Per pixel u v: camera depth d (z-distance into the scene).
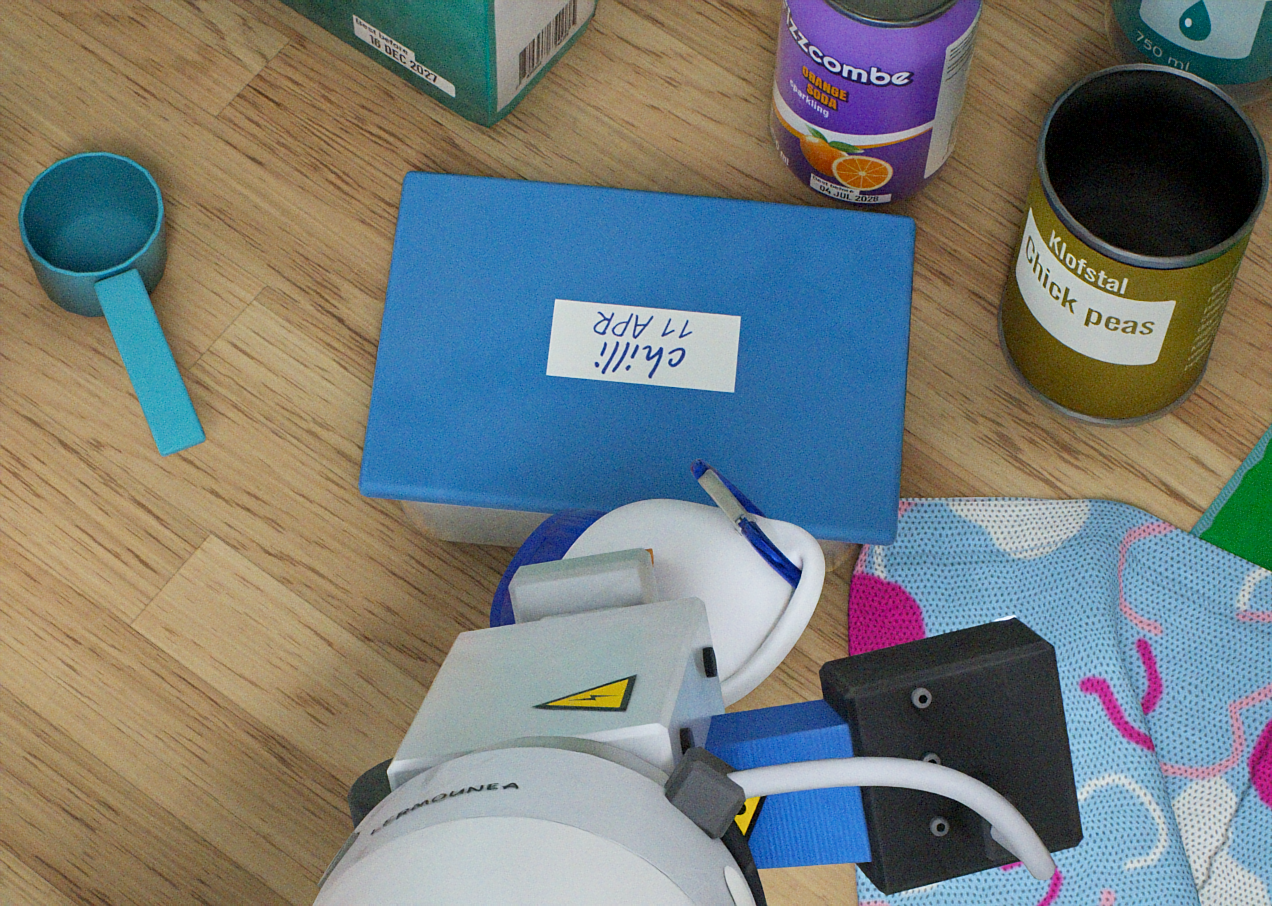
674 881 0.528
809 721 0.626
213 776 1.053
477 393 1.044
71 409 1.104
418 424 1.039
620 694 0.603
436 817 0.533
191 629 1.073
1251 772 1.052
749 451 1.036
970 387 1.108
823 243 1.066
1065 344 1.066
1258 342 1.116
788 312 1.056
